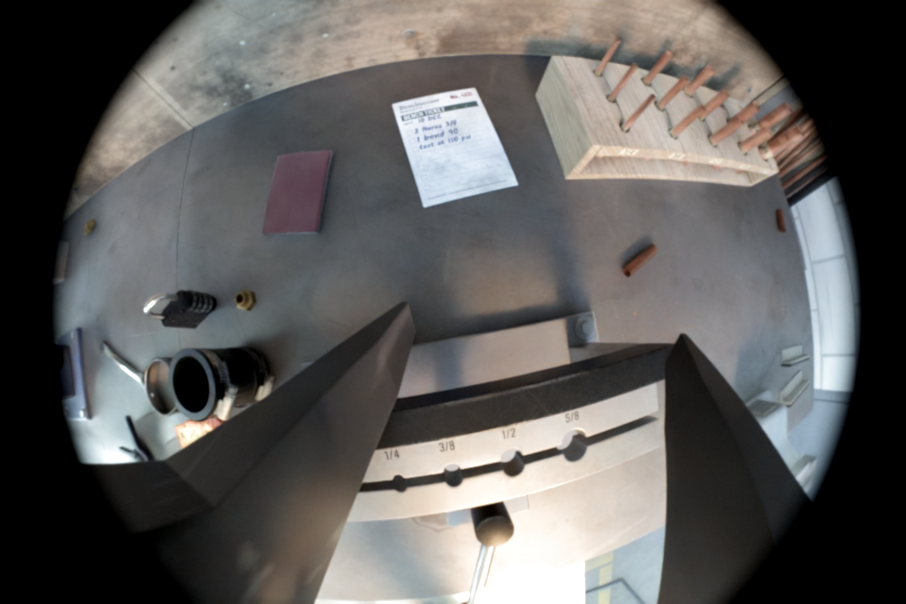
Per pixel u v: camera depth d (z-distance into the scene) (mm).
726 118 276
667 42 277
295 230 292
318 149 310
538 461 169
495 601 293
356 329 297
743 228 342
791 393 320
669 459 51
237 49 215
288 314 294
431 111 320
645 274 321
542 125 329
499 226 314
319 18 221
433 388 285
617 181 329
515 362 291
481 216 314
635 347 195
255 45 222
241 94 288
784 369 330
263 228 290
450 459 166
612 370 164
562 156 315
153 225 288
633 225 325
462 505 164
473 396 159
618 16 248
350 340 60
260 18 188
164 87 204
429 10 246
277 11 189
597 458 171
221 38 188
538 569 285
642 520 296
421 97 323
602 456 171
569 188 323
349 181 309
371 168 311
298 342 292
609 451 172
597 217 322
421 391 284
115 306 274
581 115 252
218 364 205
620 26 266
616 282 317
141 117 221
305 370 52
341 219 305
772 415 250
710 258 331
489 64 334
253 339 289
